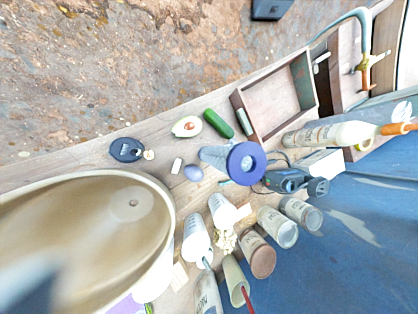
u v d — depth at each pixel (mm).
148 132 300
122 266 238
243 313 376
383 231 410
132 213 299
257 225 465
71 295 209
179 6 1036
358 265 367
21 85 808
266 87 402
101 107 914
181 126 291
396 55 527
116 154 261
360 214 461
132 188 292
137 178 191
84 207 243
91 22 876
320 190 335
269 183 366
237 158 116
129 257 248
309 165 436
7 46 792
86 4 865
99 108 911
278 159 456
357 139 297
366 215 454
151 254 240
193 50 1098
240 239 421
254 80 326
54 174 255
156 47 999
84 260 233
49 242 214
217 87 1211
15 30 797
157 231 267
